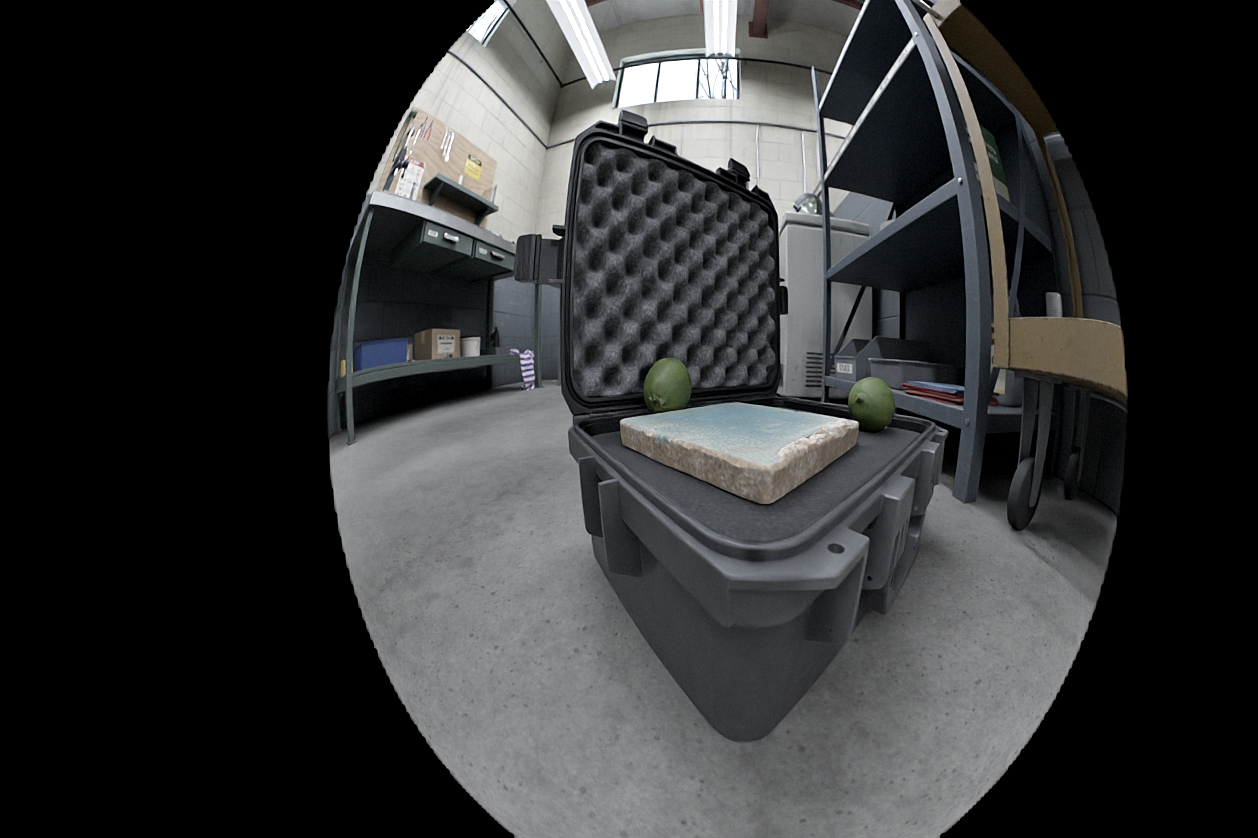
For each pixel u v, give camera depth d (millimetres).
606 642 218
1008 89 221
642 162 358
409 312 1218
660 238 417
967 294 424
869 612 252
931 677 164
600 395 360
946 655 178
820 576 104
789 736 148
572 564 311
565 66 2517
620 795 100
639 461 259
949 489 504
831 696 174
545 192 2819
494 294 2303
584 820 75
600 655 203
